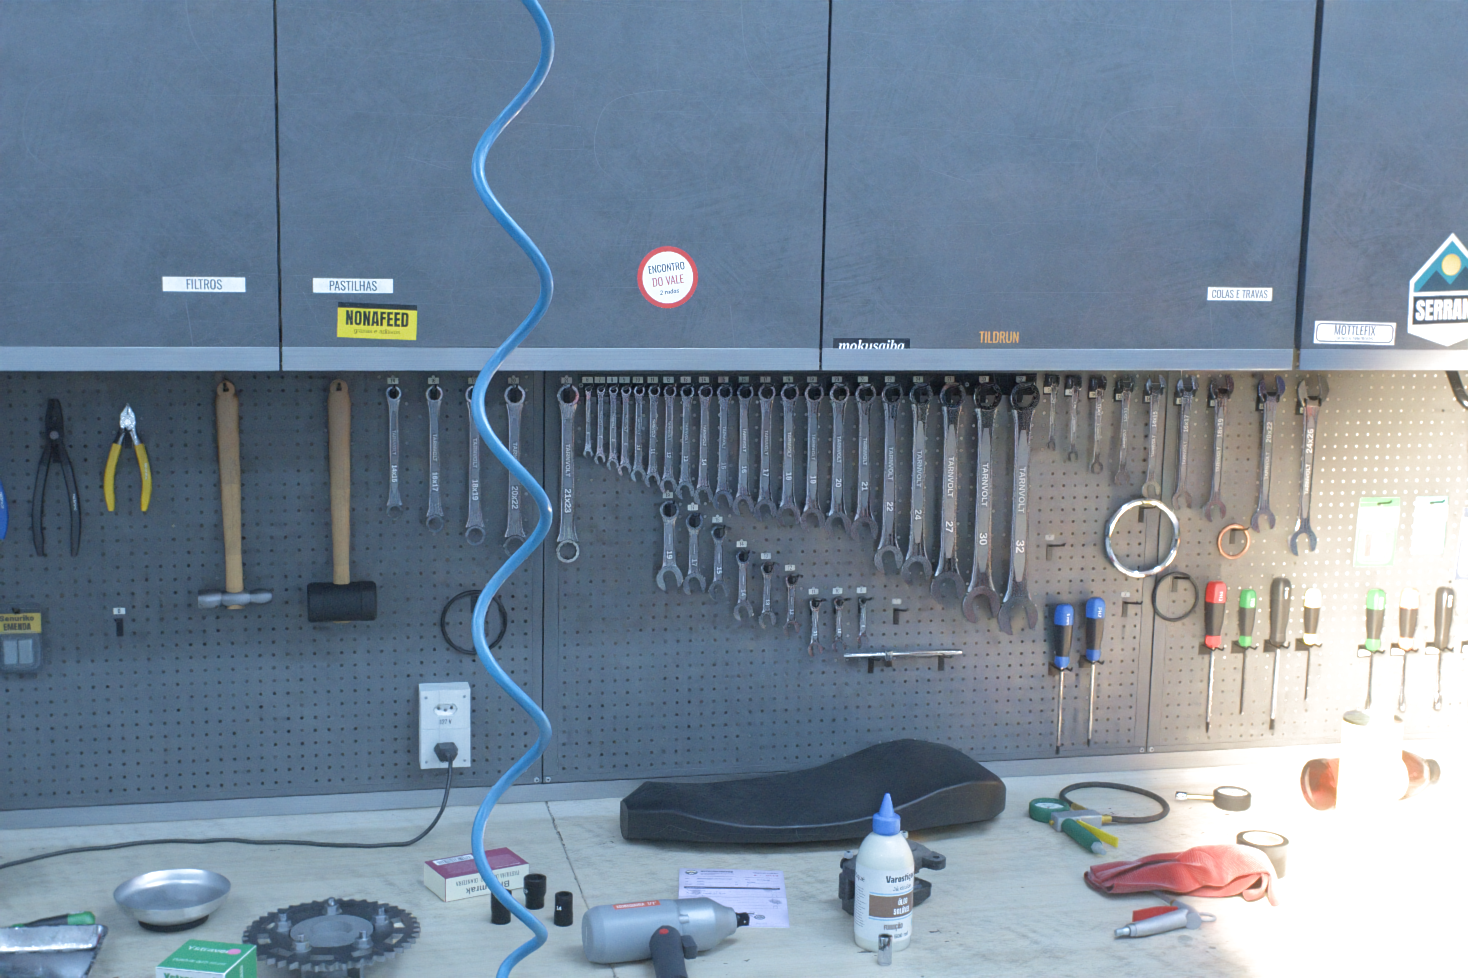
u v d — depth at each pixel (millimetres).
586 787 2985
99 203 2328
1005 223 2596
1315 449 3176
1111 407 3081
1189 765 3222
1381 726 2829
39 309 2332
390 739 2898
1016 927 2503
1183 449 3102
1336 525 3208
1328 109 2678
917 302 2586
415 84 2390
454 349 2453
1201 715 3207
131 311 2356
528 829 2844
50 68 2291
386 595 2862
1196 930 2506
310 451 2802
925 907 2566
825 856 2755
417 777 2917
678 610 2969
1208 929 2510
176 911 2394
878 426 3021
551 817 2907
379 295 2421
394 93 2386
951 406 2993
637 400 2888
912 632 3064
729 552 2998
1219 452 3117
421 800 2928
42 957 2336
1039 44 2567
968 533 3059
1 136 2291
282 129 2363
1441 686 3305
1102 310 2649
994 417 3015
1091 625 3097
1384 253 2733
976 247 2592
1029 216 2602
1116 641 3149
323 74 2363
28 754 2779
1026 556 3055
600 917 2335
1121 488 3108
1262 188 2674
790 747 3048
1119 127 2611
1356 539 3202
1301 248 2721
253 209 2370
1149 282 2658
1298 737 3256
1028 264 2613
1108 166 2617
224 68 2336
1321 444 3178
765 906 2552
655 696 2983
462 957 2367
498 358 1185
